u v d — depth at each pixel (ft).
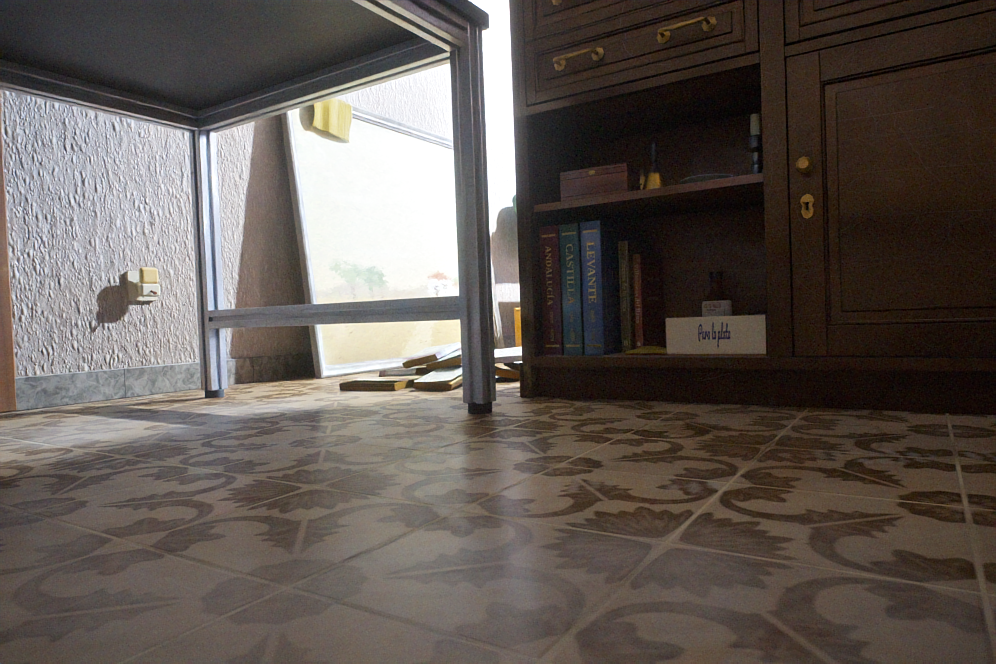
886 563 1.497
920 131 3.382
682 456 2.660
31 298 5.190
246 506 2.168
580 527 1.829
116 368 5.726
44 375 5.224
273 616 1.344
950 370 3.348
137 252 5.898
